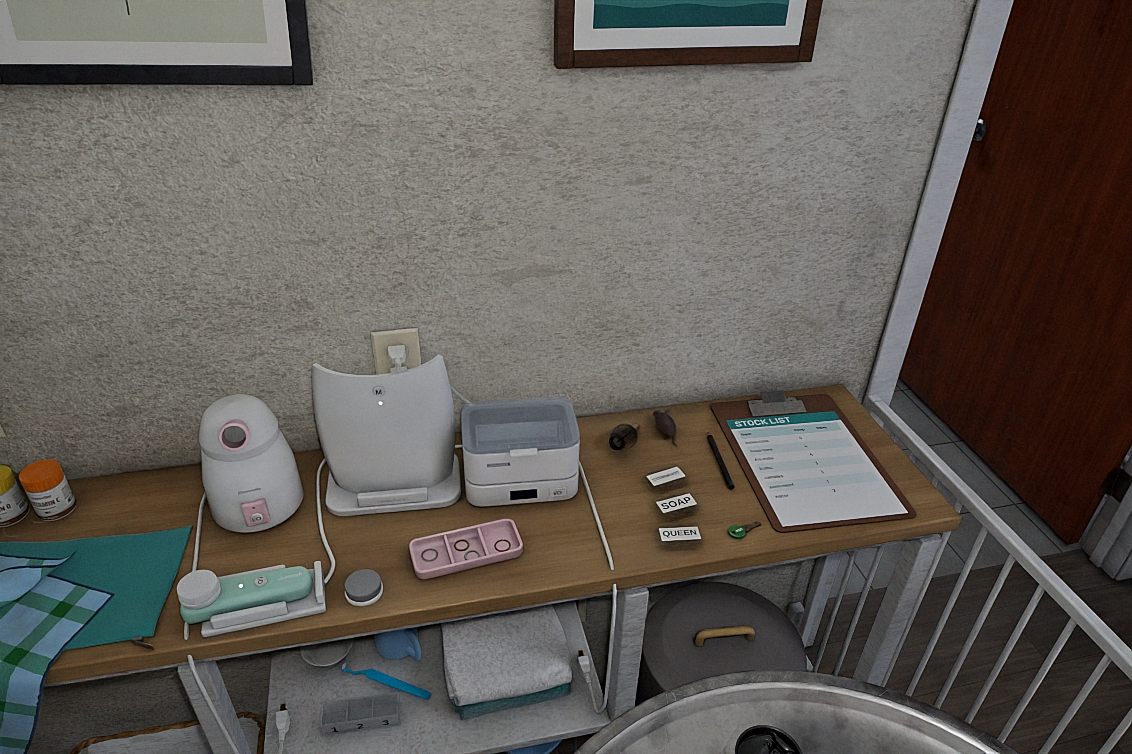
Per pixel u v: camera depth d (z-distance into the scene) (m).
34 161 0.930
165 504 1.143
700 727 0.827
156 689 1.485
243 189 1.006
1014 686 1.819
